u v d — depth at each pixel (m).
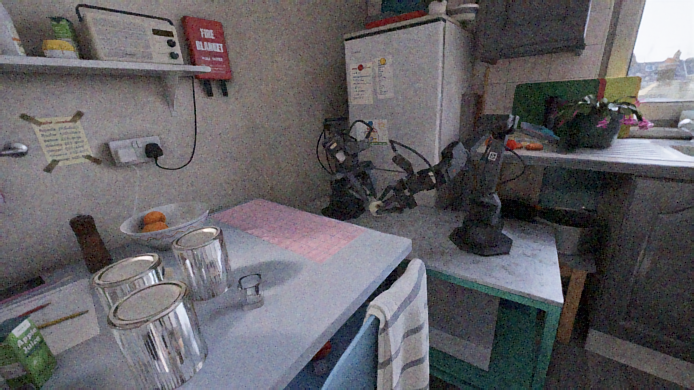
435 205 1.437
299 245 0.845
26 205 0.804
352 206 1.249
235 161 1.319
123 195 0.987
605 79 1.349
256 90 1.355
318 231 0.928
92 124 0.894
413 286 0.522
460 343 0.983
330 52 1.735
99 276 0.504
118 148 0.930
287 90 1.507
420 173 0.750
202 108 1.162
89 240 0.736
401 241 0.836
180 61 0.954
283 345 0.502
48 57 0.707
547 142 1.338
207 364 0.474
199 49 1.082
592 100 1.254
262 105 1.394
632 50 1.336
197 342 0.461
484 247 0.919
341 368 0.438
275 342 0.509
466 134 1.582
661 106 1.325
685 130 1.171
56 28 0.745
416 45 1.237
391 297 0.483
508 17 1.262
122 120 0.954
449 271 0.826
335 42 1.759
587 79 1.385
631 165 0.946
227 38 1.203
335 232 0.914
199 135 1.168
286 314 0.575
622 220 1.025
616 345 1.174
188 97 1.112
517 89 1.570
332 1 1.684
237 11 1.221
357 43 1.410
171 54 0.920
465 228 0.956
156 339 0.401
